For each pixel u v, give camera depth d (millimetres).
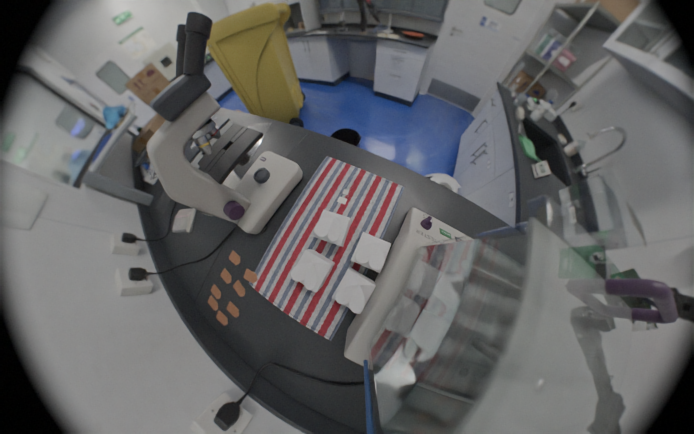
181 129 124
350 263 325
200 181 186
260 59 803
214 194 222
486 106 944
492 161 678
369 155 433
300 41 1395
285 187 353
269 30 613
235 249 343
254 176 338
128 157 500
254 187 346
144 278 188
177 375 105
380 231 349
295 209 376
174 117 105
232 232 360
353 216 364
